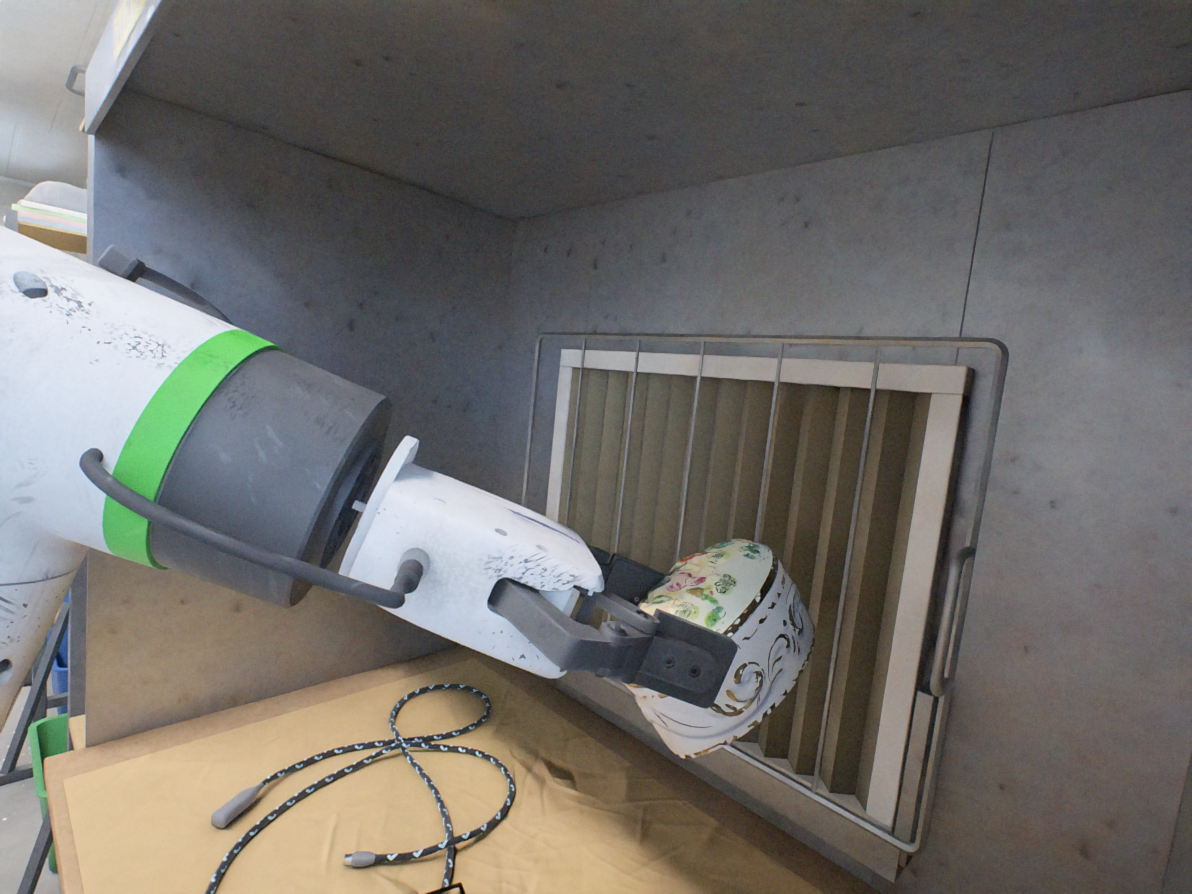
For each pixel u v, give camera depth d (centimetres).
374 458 27.4
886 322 52.0
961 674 48.1
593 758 67.3
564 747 68.8
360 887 47.6
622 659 23.2
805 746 55.1
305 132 62.1
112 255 24.6
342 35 42.9
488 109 52.4
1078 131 42.9
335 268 71.1
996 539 46.5
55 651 176.0
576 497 77.7
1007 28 34.9
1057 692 43.9
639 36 39.4
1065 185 43.4
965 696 48.0
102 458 20.4
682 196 67.0
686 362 63.4
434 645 88.6
